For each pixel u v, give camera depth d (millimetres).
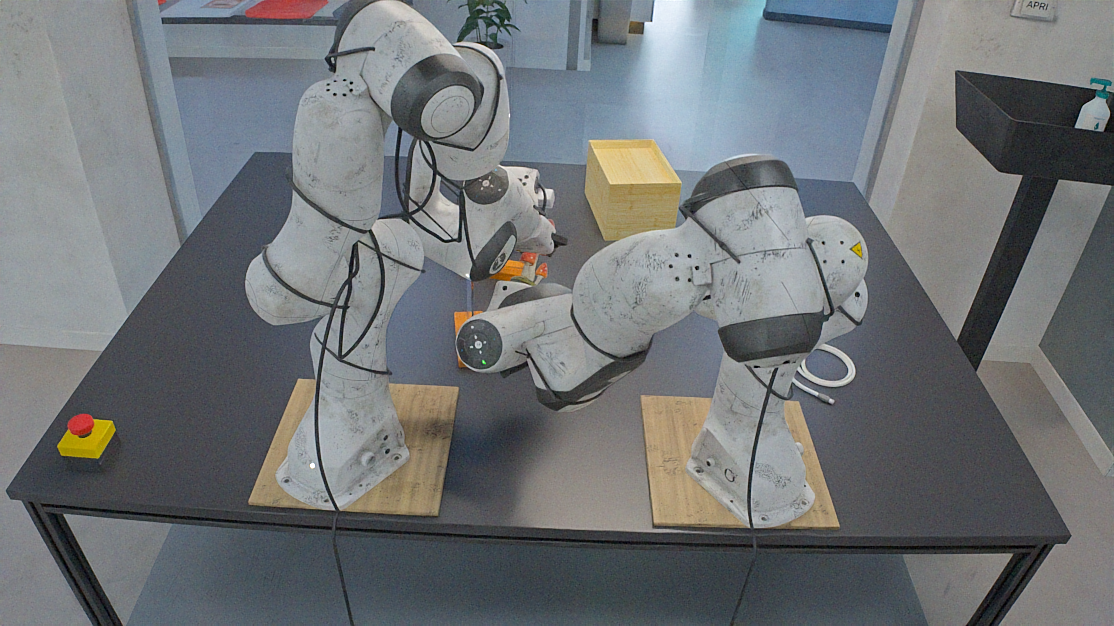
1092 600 1948
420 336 1541
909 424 1400
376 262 1068
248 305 1596
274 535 1751
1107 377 2365
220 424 1313
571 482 1253
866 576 1736
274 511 1170
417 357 1488
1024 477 1299
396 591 1653
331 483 1168
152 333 1504
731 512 1204
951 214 2469
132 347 1466
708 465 1237
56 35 1990
